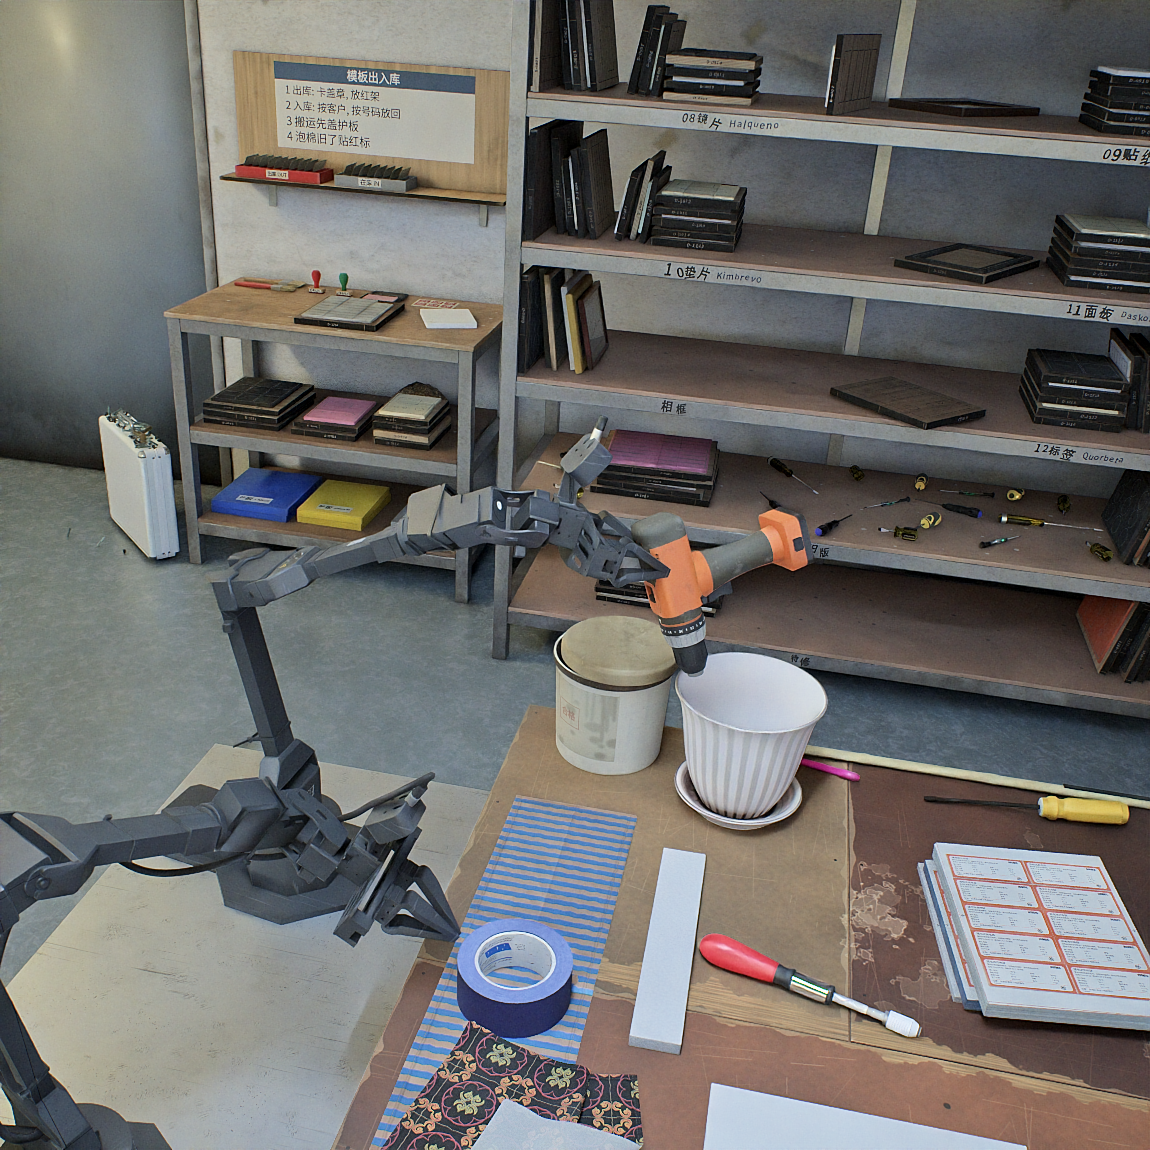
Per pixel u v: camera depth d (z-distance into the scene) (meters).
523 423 3.891
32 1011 1.363
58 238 4.045
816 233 3.169
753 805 1.498
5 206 4.034
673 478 3.148
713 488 3.258
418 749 2.938
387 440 3.508
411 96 3.510
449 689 3.194
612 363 3.136
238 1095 1.277
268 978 1.428
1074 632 3.329
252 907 1.521
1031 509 3.273
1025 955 1.288
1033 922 1.336
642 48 2.732
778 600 3.402
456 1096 1.130
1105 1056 1.222
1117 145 2.500
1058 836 1.546
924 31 3.184
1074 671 3.130
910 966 1.321
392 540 1.318
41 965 1.425
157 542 3.732
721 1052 1.198
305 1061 1.322
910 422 2.790
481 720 3.069
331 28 3.483
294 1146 1.226
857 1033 1.231
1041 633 3.312
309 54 3.527
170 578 3.676
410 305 3.648
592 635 1.602
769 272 2.752
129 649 3.284
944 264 2.753
